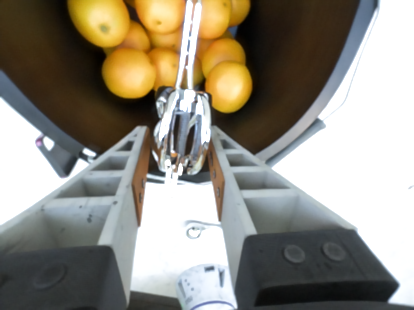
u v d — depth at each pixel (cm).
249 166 8.6
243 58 37.0
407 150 68.6
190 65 13.1
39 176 56.4
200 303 73.8
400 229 87.1
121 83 32.0
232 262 7.1
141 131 11.1
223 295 76.5
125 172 8.0
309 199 7.0
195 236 67.5
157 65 35.6
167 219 69.2
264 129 31.3
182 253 77.6
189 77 13.2
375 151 67.2
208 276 78.8
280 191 7.3
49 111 24.5
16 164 54.2
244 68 32.8
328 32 26.2
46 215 6.5
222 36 39.9
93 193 8.1
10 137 51.0
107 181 7.9
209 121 9.1
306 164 66.1
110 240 5.4
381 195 76.9
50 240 6.9
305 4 28.7
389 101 59.7
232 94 32.4
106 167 8.9
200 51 41.3
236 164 9.8
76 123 26.8
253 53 40.1
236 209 6.5
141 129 11.3
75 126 26.5
